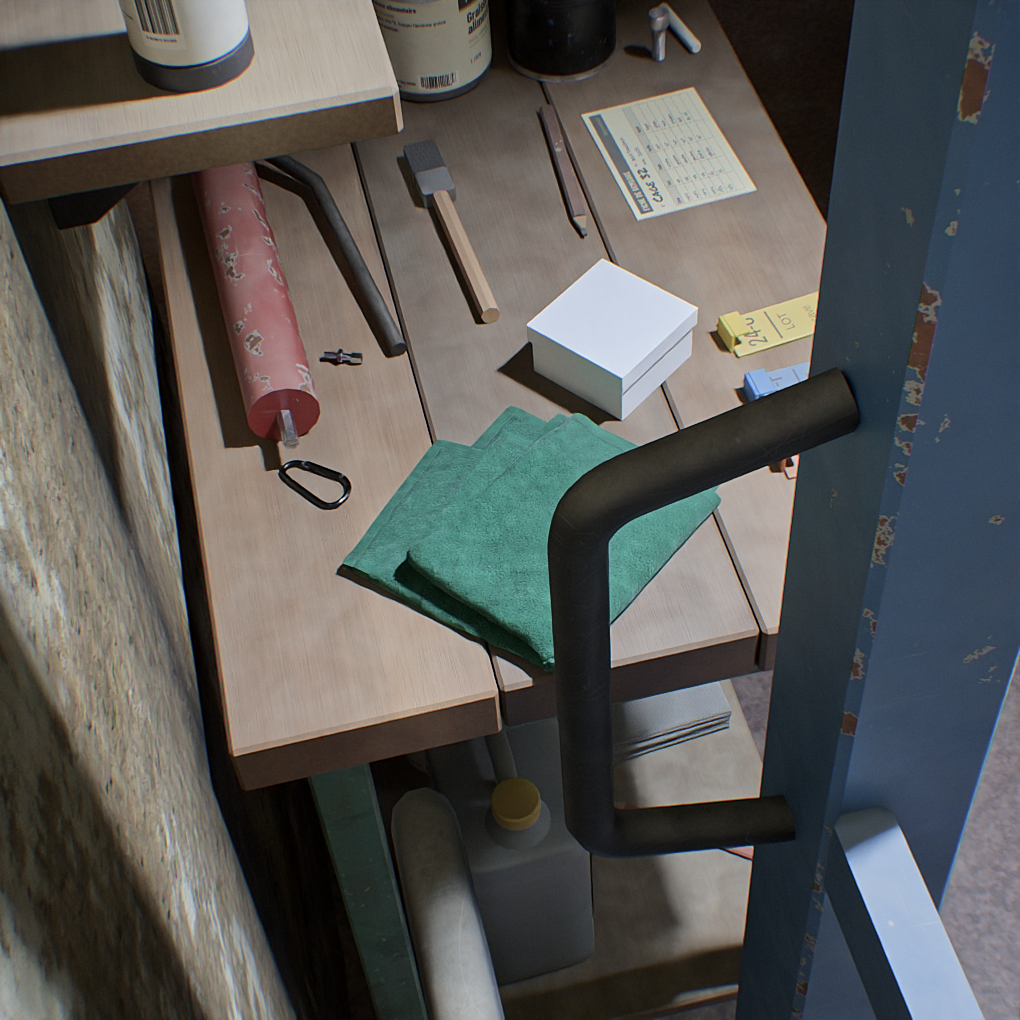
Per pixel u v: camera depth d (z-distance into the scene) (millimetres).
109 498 867
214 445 1227
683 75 1480
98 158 722
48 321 786
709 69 1483
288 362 1207
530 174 1406
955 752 781
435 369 1265
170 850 820
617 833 845
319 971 1727
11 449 624
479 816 1508
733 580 1121
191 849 902
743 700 2119
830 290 633
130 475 994
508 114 1460
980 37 467
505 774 1501
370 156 1434
